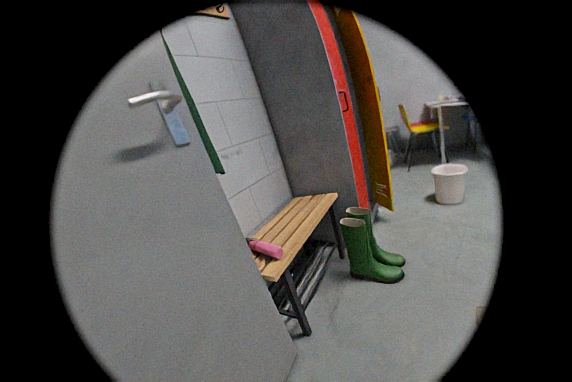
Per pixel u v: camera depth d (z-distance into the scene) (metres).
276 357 0.710
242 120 1.050
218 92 0.918
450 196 1.415
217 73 0.909
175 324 0.400
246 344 0.581
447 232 1.191
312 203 1.181
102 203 0.303
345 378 0.695
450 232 1.180
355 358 0.751
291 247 0.816
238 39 1.017
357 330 0.858
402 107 2.078
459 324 0.687
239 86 1.031
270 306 0.700
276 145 1.299
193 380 0.417
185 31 0.746
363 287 1.065
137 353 0.326
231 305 0.543
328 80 0.953
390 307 0.899
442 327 0.715
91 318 0.271
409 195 1.807
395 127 2.917
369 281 1.087
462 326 0.673
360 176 1.289
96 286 0.286
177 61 0.736
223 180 0.944
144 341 0.341
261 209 1.165
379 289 1.015
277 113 1.188
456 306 0.762
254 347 0.610
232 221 0.568
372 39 2.544
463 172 1.288
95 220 0.293
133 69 0.338
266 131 1.216
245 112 1.069
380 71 2.755
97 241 0.294
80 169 0.273
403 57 2.472
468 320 0.679
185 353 0.411
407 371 0.631
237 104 1.020
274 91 1.124
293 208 1.210
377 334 0.807
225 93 0.953
